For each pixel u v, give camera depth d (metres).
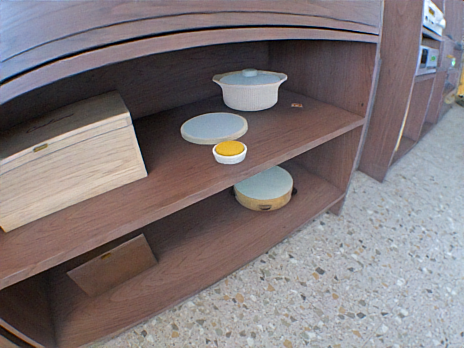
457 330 0.386
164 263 0.568
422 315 0.469
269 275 0.655
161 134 0.546
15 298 0.307
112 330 0.412
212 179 0.389
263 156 0.441
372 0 0.377
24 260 0.247
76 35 0.171
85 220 0.317
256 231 0.647
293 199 0.746
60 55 0.171
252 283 0.636
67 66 0.181
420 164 1.074
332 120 0.574
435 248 0.644
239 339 0.503
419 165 1.066
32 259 0.250
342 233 0.760
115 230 0.305
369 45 0.487
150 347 0.481
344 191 0.756
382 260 0.649
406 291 0.544
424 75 0.757
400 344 0.422
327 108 0.647
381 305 0.528
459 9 1.112
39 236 0.287
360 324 0.496
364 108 0.580
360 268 0.639
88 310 0.445
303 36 0.331
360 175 1.024
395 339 0.437
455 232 0.679
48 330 0.363
